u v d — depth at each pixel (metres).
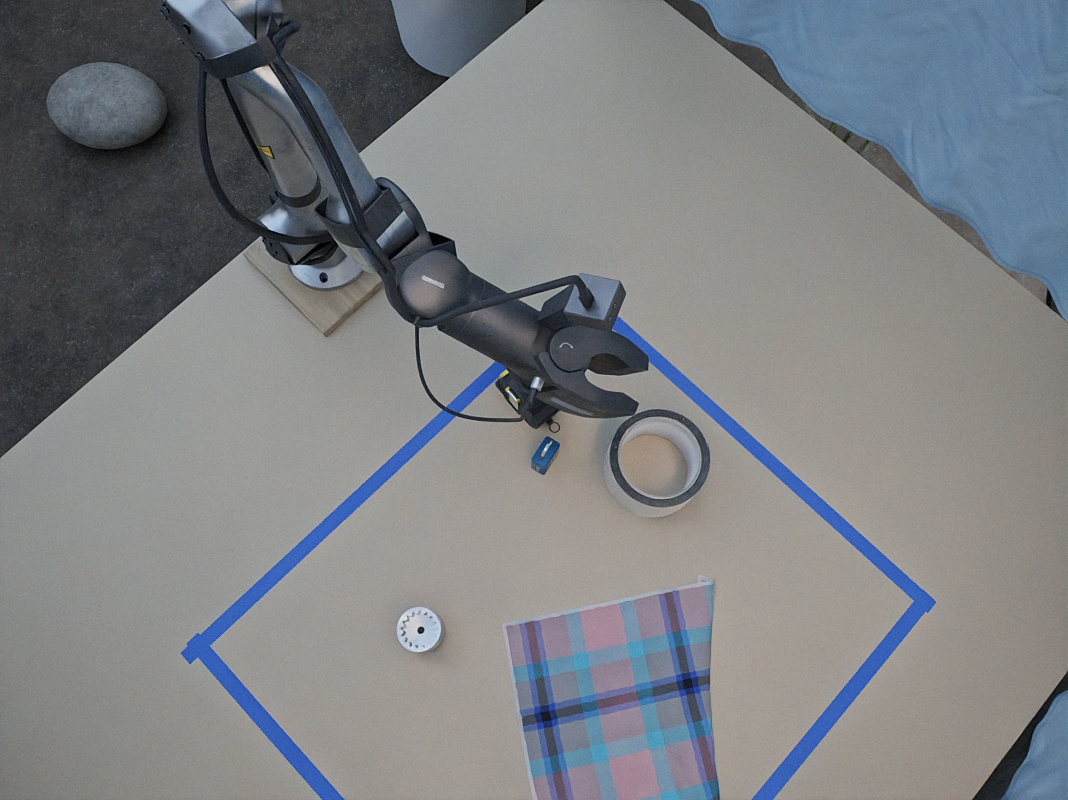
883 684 1.003
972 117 1.039
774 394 1.102
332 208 0.790
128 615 1.007
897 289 1.148
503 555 1.037
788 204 1.181
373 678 0.993
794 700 0.996
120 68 1.944
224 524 1.040
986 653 1.015
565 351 0.866
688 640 1.007
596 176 1.186
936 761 0.980
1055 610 1.031
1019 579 1.041
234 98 0.784
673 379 1.105
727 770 0.973
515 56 1.240
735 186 1.187
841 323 1.132
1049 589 1.039
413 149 1.192
